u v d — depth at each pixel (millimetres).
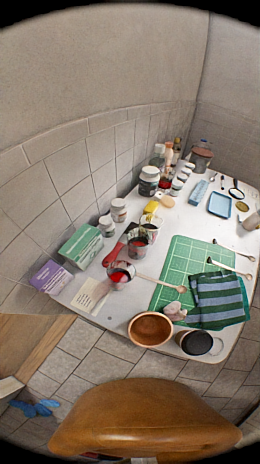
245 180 1156
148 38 119
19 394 470
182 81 437
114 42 103
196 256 456
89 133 277
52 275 309
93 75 167
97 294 387
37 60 73
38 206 276
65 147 249
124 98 285
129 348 843
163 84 356
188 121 866
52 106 170
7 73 65
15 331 829
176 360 784
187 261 446
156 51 186
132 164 538
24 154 189
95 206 478
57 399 521
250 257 454
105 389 547
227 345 301
